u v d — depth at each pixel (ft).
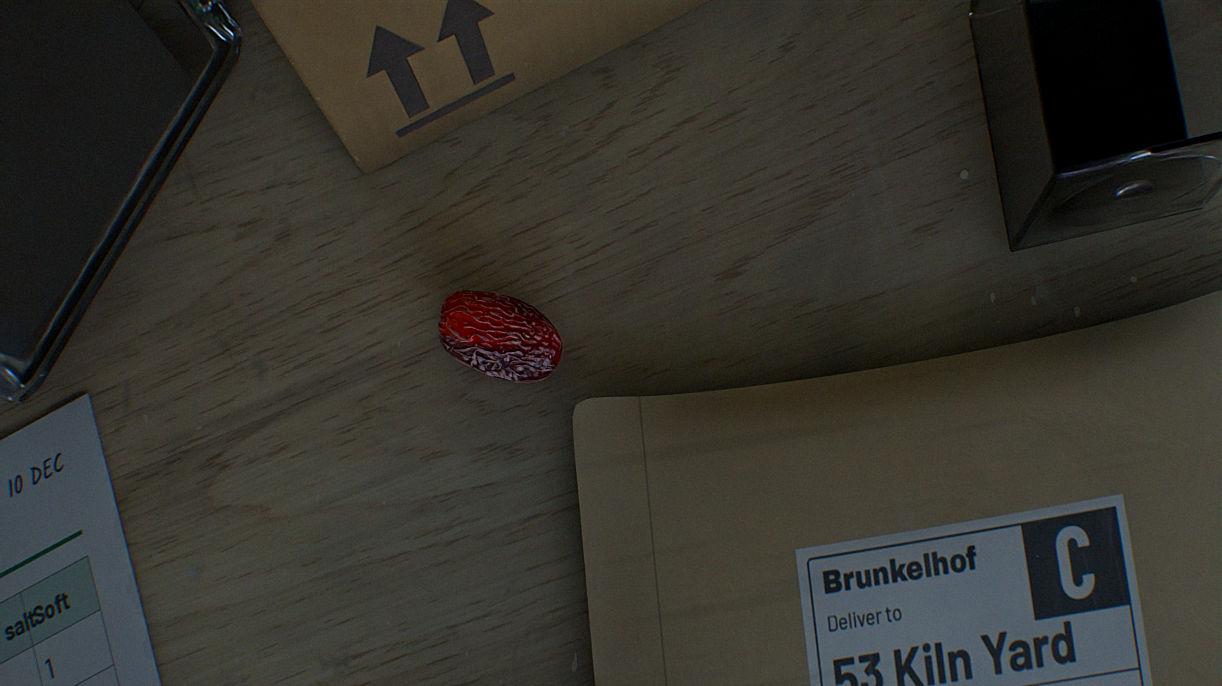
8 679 1.752
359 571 1.753
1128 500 1.647
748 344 1.770
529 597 1.735
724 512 1.676
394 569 1.751
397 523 1.760
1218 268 1.751
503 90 1.793
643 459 1.706
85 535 1.776
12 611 1.766
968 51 1.816
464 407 1.779
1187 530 1.642
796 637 1.638
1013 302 1.760
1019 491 1.651
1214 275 1.750
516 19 1.652
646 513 1.694
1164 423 1.668
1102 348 1.696
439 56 1.646
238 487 1.779
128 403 1.805
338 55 1.545
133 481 1.788
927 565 1.637
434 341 1.795
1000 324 1.756
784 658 1.636
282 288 1.818
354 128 1.704
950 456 1.666
